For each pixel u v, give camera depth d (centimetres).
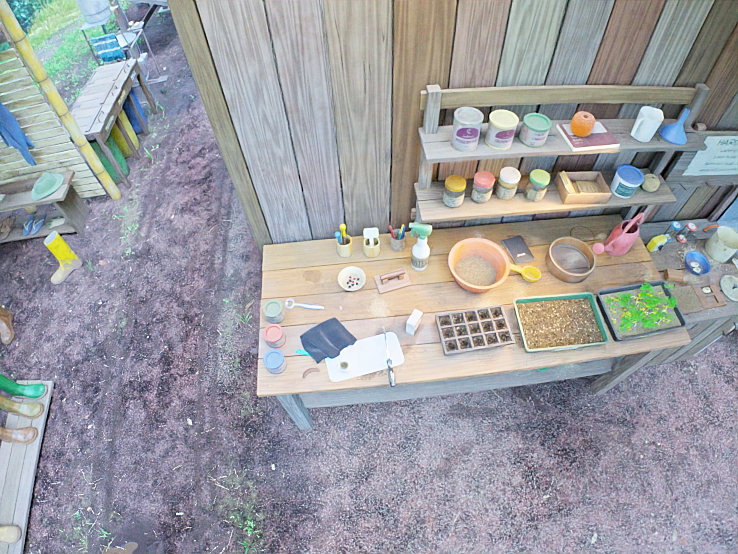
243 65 129.9
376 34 125.1
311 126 152.8
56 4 650.2
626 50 131.2
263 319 182.6
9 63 228.8
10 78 237.5
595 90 140.8
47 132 278.6
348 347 172.9
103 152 329.4
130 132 369.0
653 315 163.2
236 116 146.0
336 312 182.8
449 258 183.9
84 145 295.7
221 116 144.8
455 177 162.7
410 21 122.2
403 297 185.3
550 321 170.4
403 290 187.2
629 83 142.8
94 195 337.7
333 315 182.1
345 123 152.9
